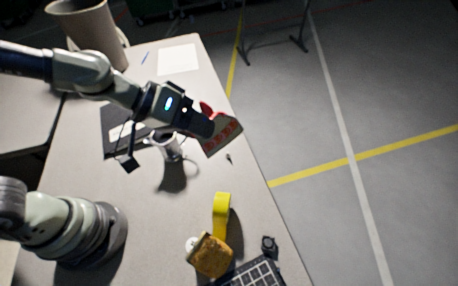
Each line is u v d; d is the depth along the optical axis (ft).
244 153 2.172
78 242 1.338
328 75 6.642
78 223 1.330
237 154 2.171
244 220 1.755
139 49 3.746
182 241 1.691
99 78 0.751
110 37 2.832
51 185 2.119
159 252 1.653
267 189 1.909
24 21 11.564
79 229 1.349
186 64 3.304
